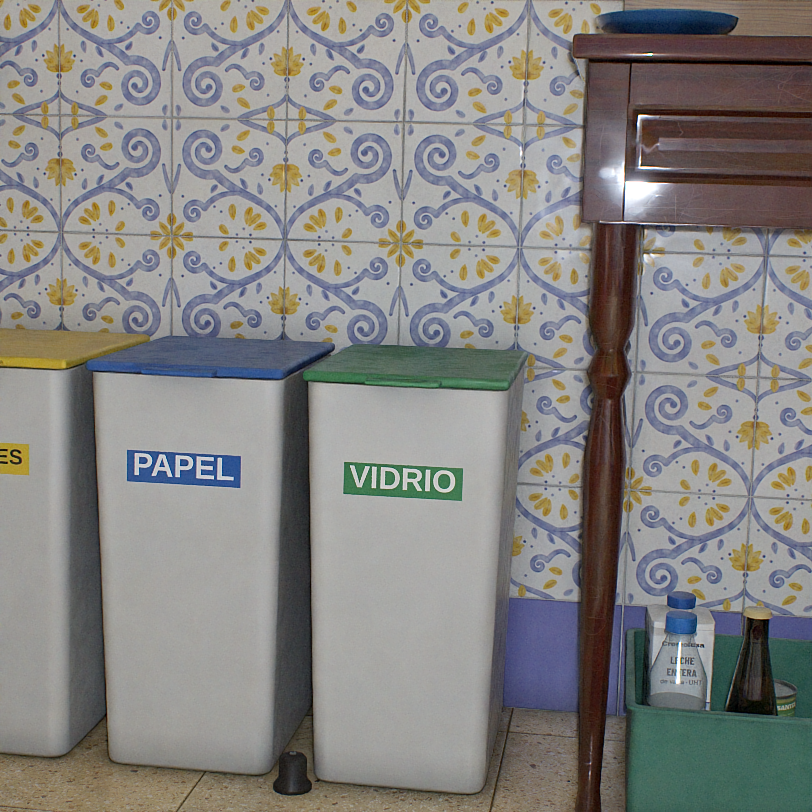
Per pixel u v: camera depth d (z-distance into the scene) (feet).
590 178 4.569
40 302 6.181
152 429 5.164
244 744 5.325
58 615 5.362
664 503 5.901
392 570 5.119
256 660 5.260
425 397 4.991
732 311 5.745
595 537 4.858
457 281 5.894
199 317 6.084
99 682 5.786
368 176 5.885
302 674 5.819
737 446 5.822
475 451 4.997
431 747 5.214
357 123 5.860
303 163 5.918
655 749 4.917
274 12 5.844
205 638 5.275
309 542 5.758
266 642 5.254
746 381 5.777
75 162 6.065
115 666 5.350
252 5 5.854
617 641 6.017
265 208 5.971
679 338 5.793
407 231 5.895
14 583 5.353
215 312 6.070
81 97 6.019
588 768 5.006
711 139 4.499
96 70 5.992
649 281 5.777
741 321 5.746
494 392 4.953
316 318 6.007
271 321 6.038
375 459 5.057
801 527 5.831
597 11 5.652
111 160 6.040
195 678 5.309
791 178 4.492
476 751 5.201
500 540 5.130
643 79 4.500
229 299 6.052
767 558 5.871
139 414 5.162
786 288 5.700
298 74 5.867
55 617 5.360
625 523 5.938
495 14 5.713
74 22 5.976
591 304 4.776
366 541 5.115
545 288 5.844
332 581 5.161
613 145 4.543
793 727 4.833
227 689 5.297
